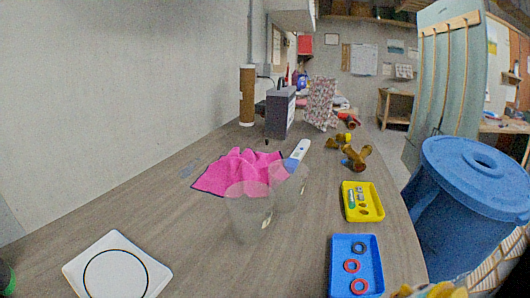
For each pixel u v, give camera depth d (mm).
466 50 609
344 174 373
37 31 134
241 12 804
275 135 596
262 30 1100
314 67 3638
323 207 276
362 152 399
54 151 178
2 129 83
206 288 130
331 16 3046
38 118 153
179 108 500
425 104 1338
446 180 279
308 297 113
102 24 254
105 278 97
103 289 79
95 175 256
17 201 81
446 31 881
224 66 716
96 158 263
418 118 1469
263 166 405
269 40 1256
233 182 358
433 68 1126
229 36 727
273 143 566
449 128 870
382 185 304
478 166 232
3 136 84
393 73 2941
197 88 571
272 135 601
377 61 3042
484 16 361
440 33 986
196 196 312
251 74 686
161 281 126
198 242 205
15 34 95
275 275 153
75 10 193
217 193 324
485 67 441
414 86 2759
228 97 772
